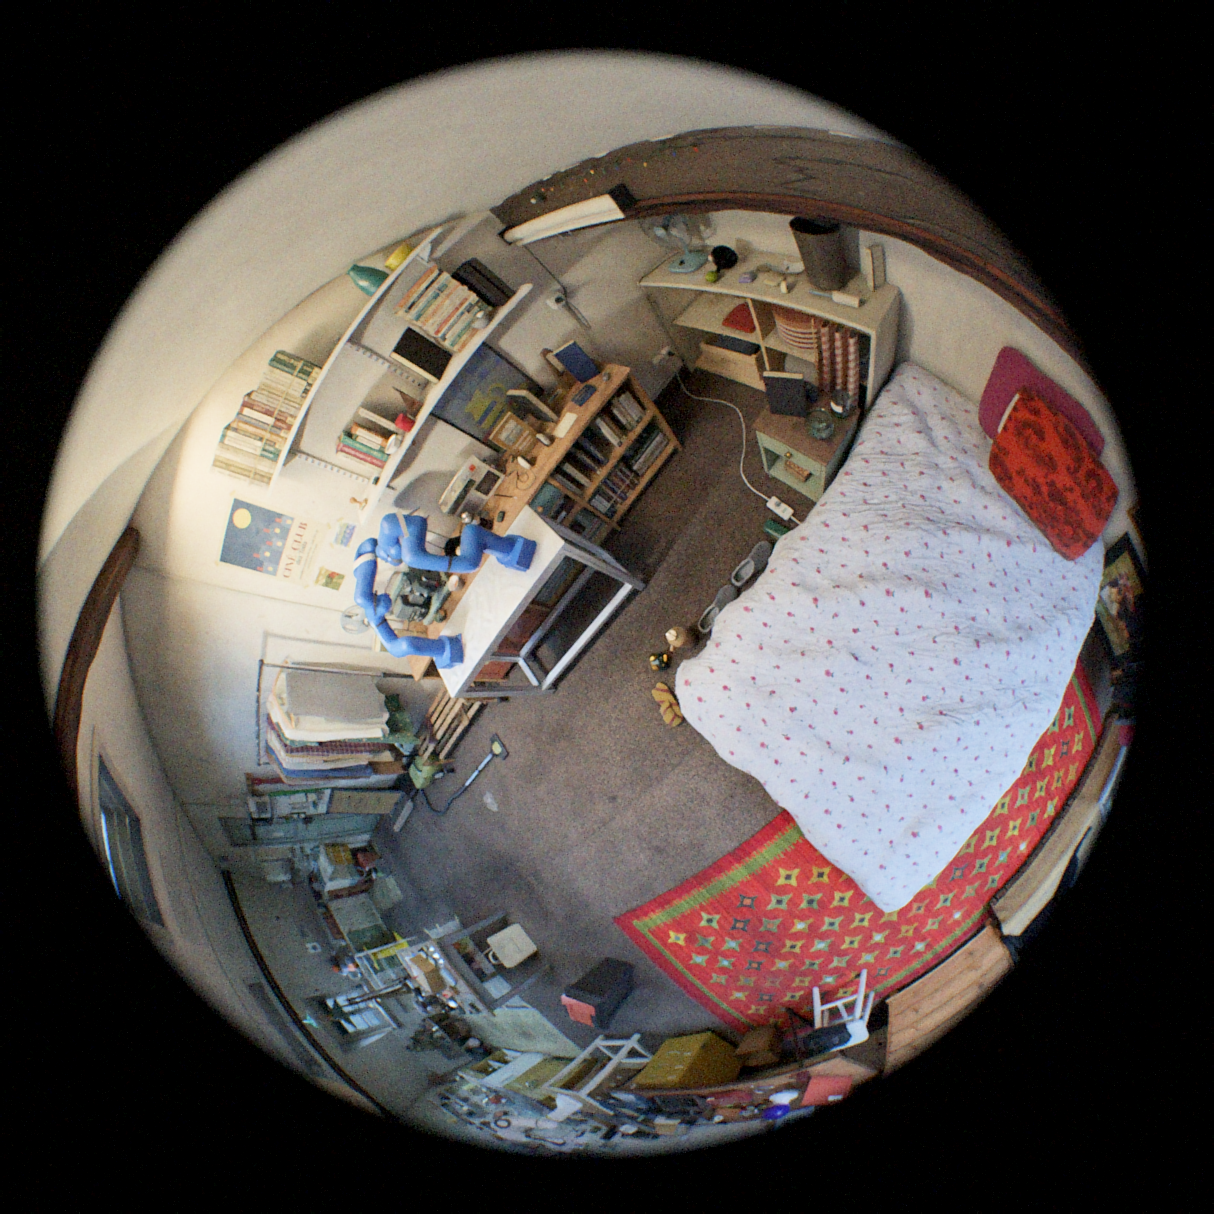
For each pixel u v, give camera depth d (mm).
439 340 960
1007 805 519
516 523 1384
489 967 1908
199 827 1156
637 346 1587
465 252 787
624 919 1501
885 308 588
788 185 203
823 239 479
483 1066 1097
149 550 536
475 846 2236
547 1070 961
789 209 323
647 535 1904
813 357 1083
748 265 918
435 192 301
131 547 402
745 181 251
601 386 1327
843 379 987
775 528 1475
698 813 1469
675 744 1613
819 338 904
